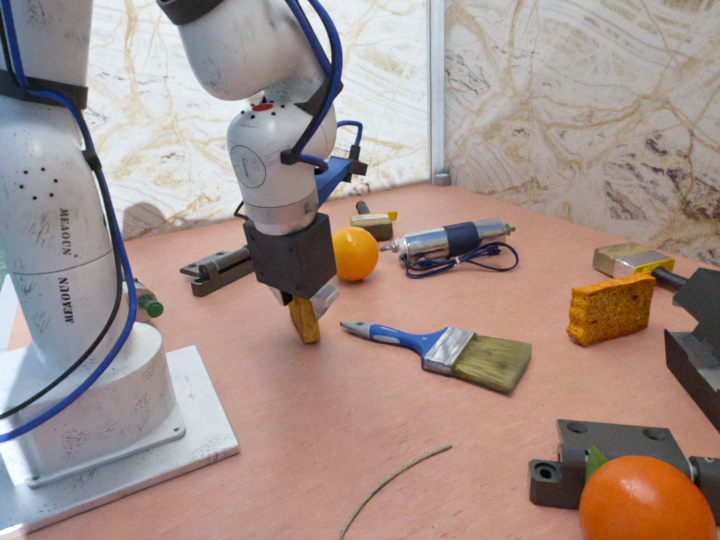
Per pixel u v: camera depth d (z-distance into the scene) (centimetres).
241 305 75.5
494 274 80.0
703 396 48.0
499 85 108.5
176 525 40.5
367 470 44.5
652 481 31.8
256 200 51.0
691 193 78.2
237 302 76.5
